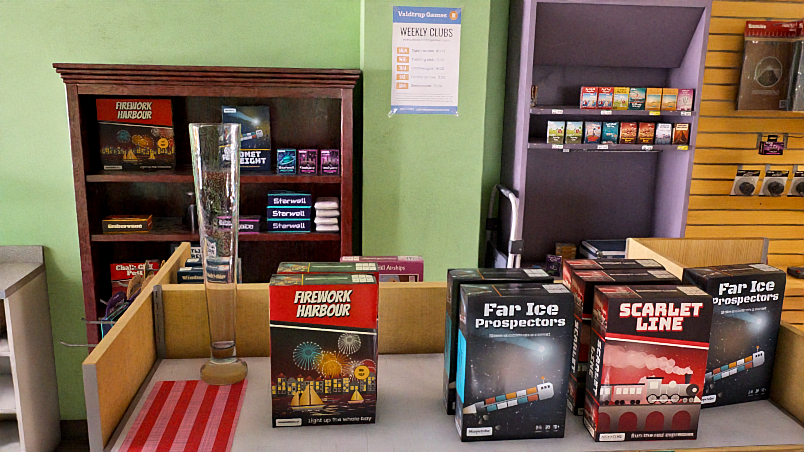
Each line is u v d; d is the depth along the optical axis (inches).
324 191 126.23
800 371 49.45
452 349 47.86
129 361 49.78
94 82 104.76
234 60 119.81
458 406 46.32
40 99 118.10
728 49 127.26
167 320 57.00
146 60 118.37
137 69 104.14
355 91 123.07
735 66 128.13
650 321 44.10
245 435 45.74
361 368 46.54
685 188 118.87
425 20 110.36
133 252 125.29
